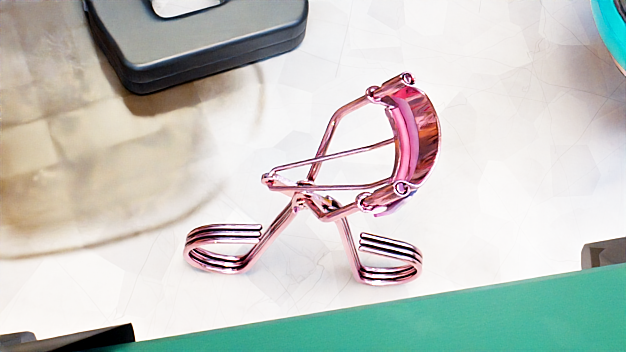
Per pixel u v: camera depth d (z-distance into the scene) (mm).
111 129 295
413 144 223
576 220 324
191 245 259
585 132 347
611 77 367
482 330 62
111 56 301
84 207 278
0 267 263
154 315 267
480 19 366
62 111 294
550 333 60
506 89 349
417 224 306
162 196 287
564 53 367
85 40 311
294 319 71
